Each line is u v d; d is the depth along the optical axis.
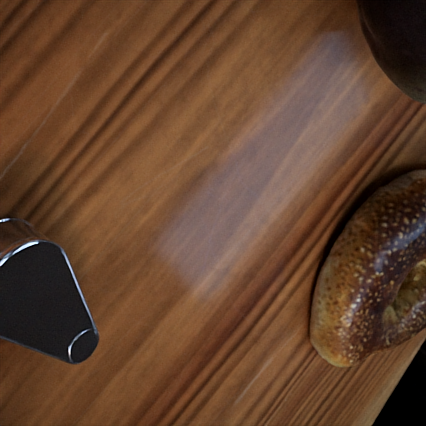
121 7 0.339
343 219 0.486
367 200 0.484
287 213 0.453
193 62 0.373
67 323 0.356
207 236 0.420
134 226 0.387
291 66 0.412
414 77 0.390
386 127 0.479
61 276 0.344
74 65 0.335
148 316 0.416
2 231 0.333
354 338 0.493
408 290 0.522
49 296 0.344
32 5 0.314
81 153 0.353
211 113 0.391
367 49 0.443
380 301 0.488
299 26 0.405
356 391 0.569
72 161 0.352
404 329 0.522
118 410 0.428
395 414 0.739
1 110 0.323
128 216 0.383
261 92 0.406
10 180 0.337
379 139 0.479
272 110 0.416
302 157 0.443
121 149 0.366
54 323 0.351
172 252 0.409
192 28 0.365
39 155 0.341
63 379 0.396
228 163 0.410
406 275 0.493
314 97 0.431
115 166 0.367
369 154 0.479
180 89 0.374
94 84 0.345
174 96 0.373
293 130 0.431
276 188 0.439
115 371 0.416
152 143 0.376
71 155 0.351
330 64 0.429
